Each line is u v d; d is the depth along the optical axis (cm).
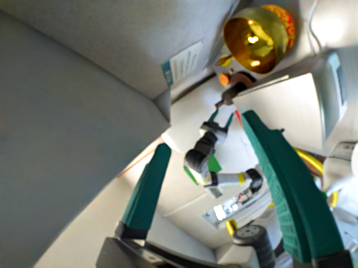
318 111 10.3
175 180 142.6
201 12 16.0
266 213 26.4
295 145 34.7
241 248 14.7
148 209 7.4
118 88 18.0
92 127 7.3
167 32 17.8
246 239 16.0
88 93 8.7
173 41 21.8
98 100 10.0
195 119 71.9
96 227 66.4
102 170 6.1
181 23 17.1
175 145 76.9
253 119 6.2
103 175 6.0
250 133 6.5
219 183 55.5
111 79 17.0
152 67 27.6
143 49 18.8
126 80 25.0
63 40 6.5
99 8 6.4
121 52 15.7
